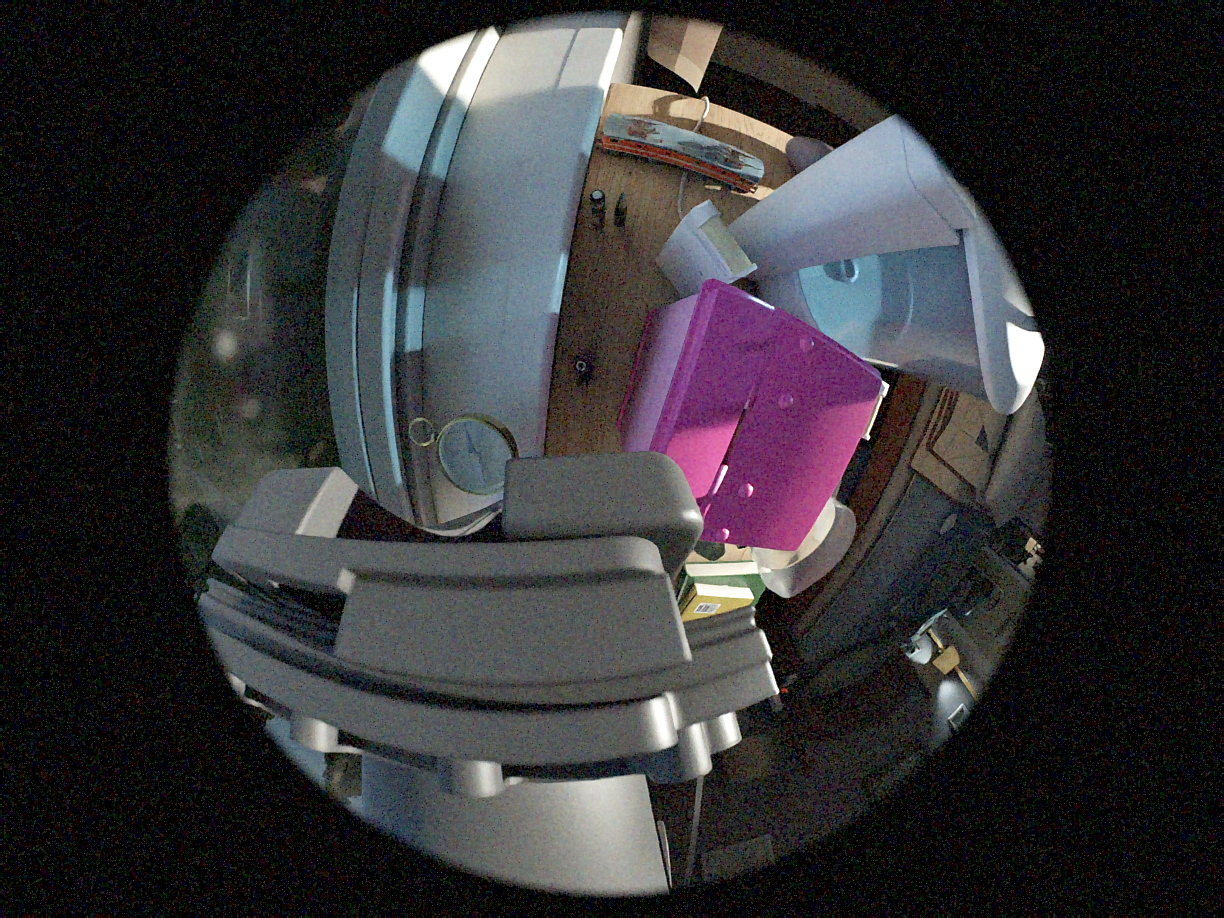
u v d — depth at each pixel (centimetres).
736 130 18.0
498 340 15.3
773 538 16.6
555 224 12.6
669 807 60.9
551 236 12.9
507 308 14.6
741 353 11.9
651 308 28.0
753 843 37.7
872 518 91.4
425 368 15.7
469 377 16.2
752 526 16.1
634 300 27.6
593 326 28.7
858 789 45.8
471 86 7.1
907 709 77.8
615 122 15.7
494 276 13.8
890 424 85.2
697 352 12.0
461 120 8.6
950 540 66.8
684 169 20.0
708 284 11.3
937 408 61.8
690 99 16.3
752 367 12.2
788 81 37.7
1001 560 97.4
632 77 33.8
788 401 12.5
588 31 5.5
